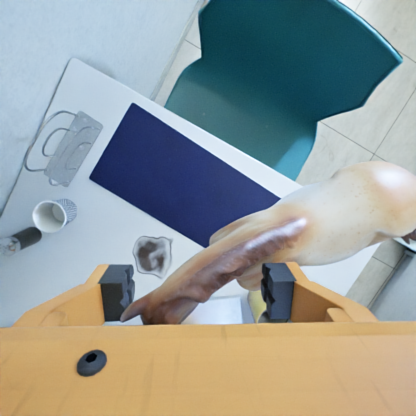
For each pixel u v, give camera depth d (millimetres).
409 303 1183
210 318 564
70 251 544
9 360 54
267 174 530
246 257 106
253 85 735
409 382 50
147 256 551
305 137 774
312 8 446
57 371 52
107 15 531
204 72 729
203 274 97
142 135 507
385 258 1360
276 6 469
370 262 1361
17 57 377
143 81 938
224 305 560
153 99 1162
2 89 380
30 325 74
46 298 559
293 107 739
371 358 55
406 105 1231
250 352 57
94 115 500
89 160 514
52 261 546
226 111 777
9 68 373
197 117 771
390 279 1378
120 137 507
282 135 787
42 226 480
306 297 94
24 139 483
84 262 549
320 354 56
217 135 789
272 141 792
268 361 54
